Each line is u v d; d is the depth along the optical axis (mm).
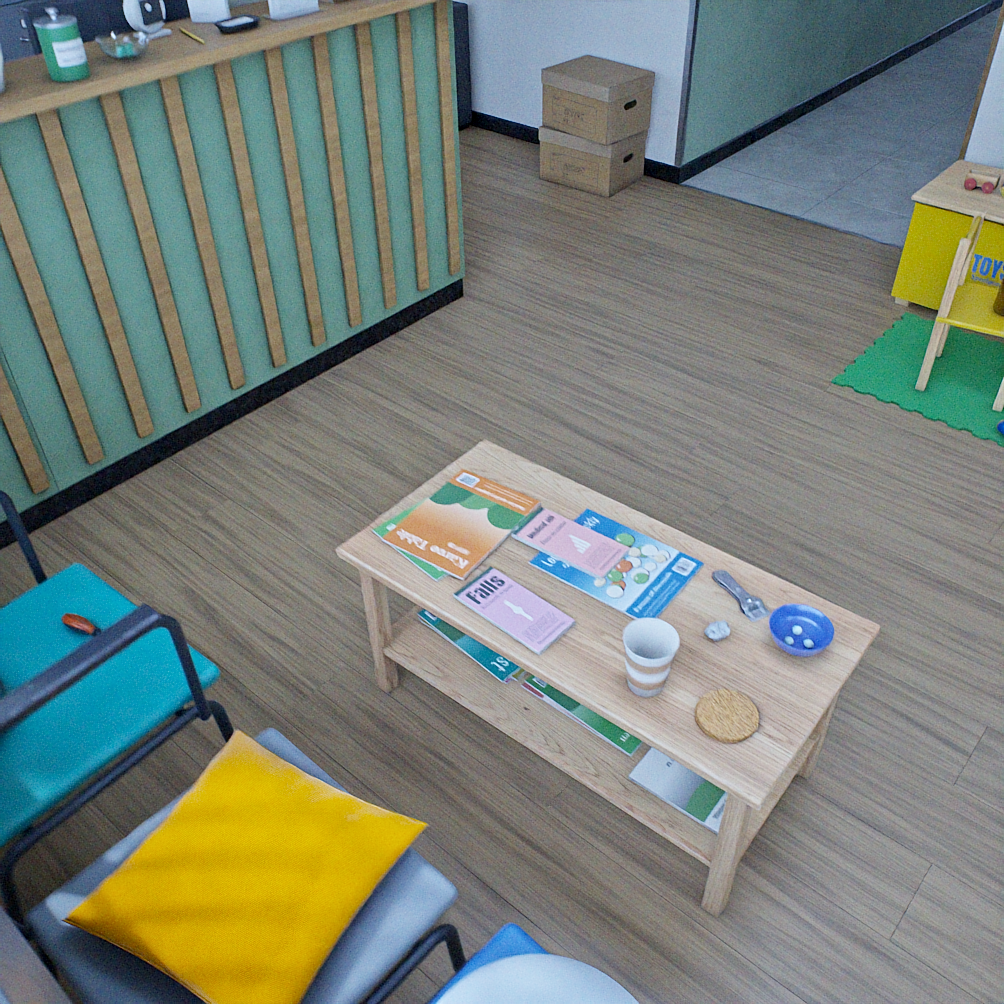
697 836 1702
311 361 3112
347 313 3139
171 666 1566
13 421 2386
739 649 1668
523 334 3349
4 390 2335
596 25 4235
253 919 1196
